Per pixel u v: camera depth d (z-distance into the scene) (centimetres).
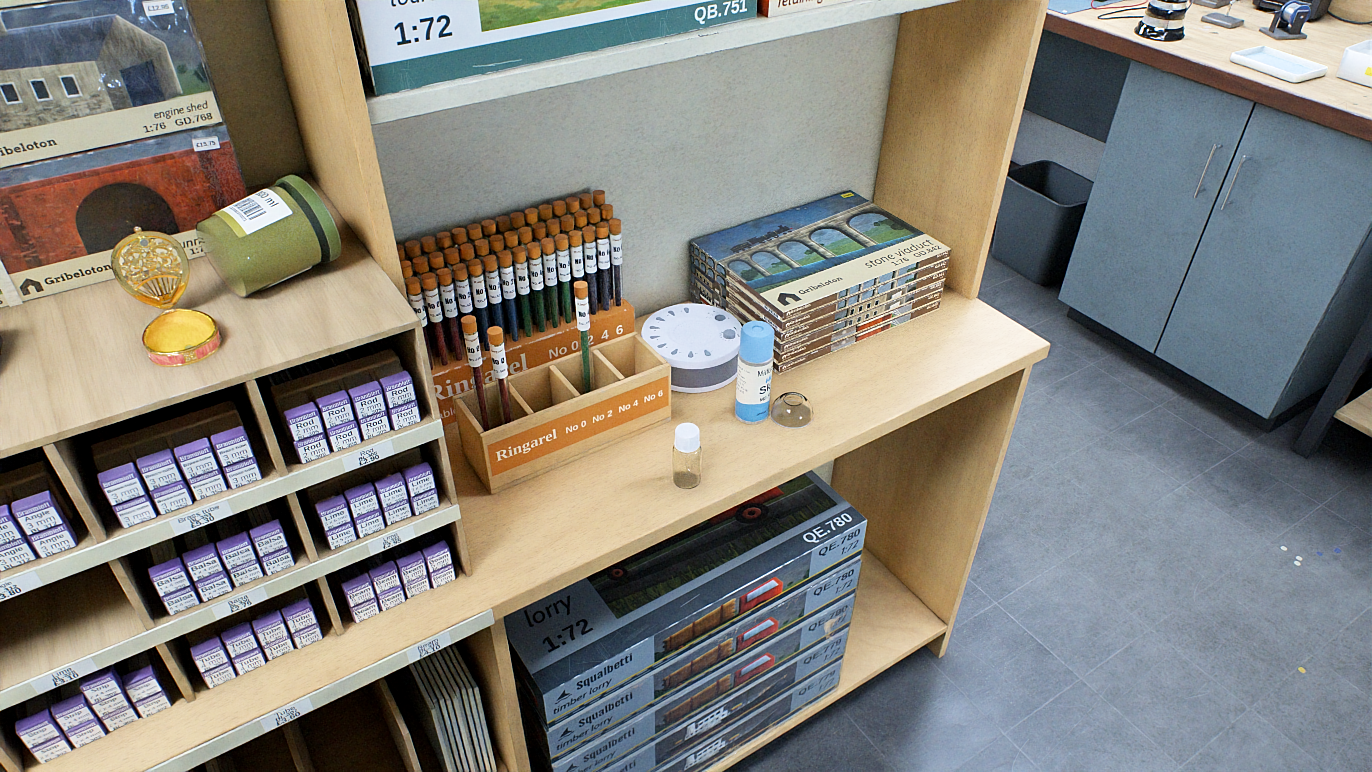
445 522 96.0
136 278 77.8
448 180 113.8
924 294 141.9
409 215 113.4
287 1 83.6
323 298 84.0
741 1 97.4
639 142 126.6
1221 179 227.0
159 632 83.6
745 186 141.8
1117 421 249.7
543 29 86.4
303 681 92.4
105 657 81.8
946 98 138.5
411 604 100.0
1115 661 190.0
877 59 142.9
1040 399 256.6
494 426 118.3
